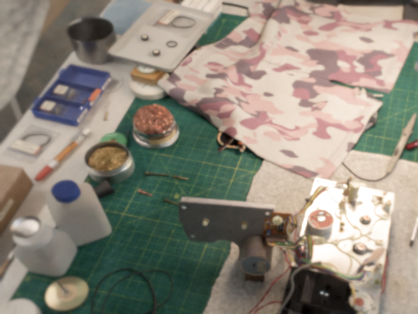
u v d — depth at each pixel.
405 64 0.993
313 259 0.682
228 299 0.705
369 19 1.074
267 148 0.856
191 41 0.958
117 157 0.810
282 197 0.803
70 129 0.892
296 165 0.836
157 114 0.828
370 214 0.724
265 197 0.804
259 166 0.845
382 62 0.993
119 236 0.765
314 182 0.755
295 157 0.846
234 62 0.962
